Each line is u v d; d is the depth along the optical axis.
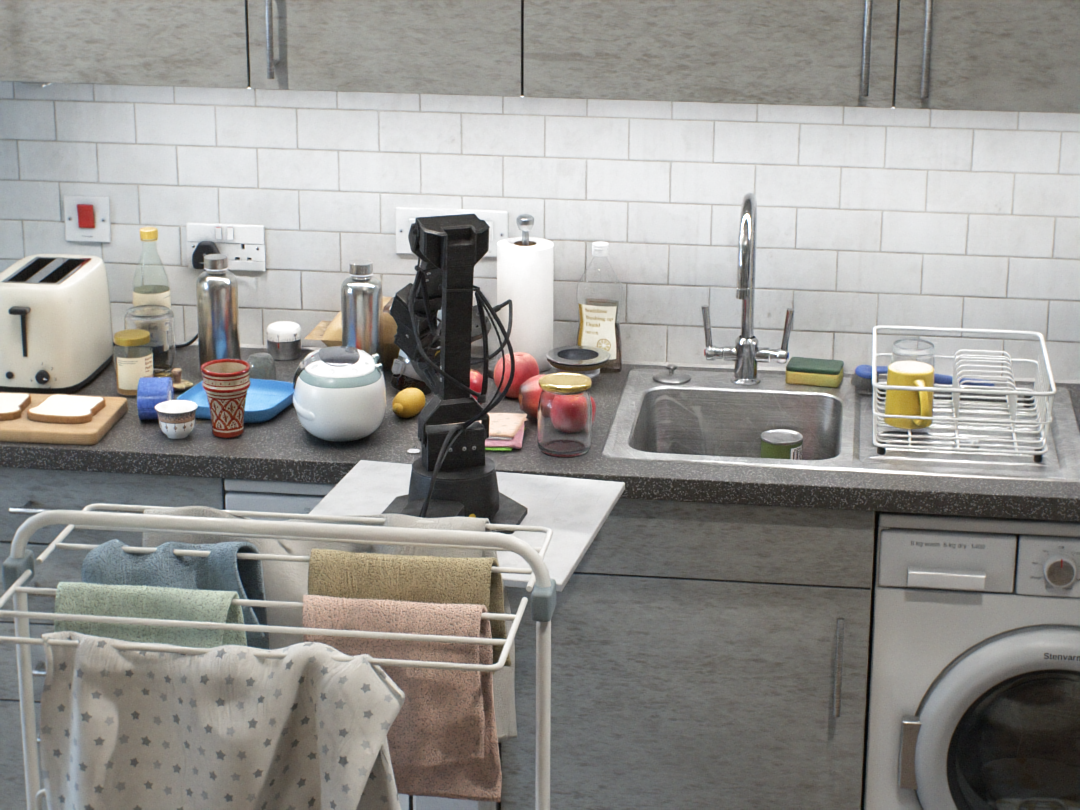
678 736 3.883
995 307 4.183
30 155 4.329
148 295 4.222
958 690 3.755
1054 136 4.080
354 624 2.463
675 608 3.816
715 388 4.154
